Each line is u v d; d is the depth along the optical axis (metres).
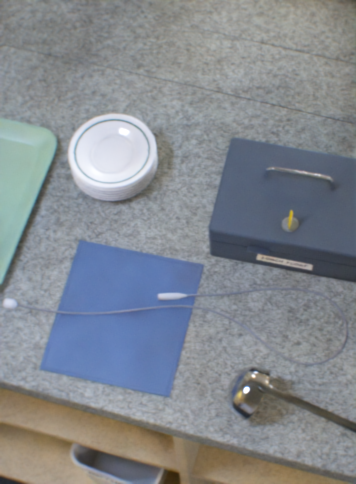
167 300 2.033
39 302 2.036
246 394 1.879
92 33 2.278
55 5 2.309
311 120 2.187
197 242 2.082
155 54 2.254
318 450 1.920
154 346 1.998
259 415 1.947
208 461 2.329
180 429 1.938
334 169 2.036
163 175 2.140
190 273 2.054
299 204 2.008
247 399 1.879
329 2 2.304
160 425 1.942
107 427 2.360
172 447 2.342
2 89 2.225
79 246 2.079
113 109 2.202
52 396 1.967
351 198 2.012
